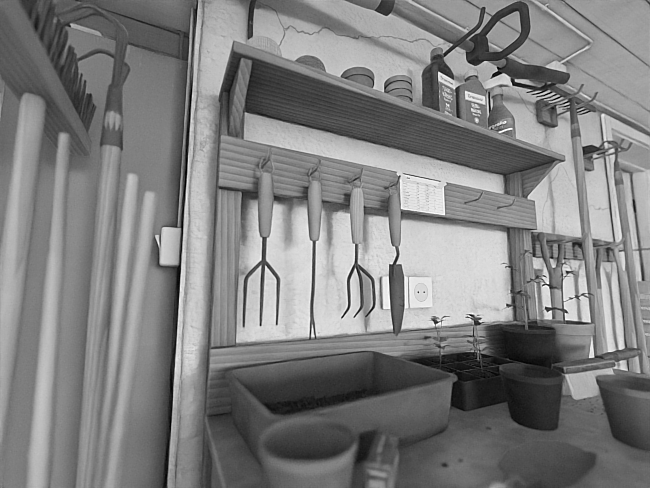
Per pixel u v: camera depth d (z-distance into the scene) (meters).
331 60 0.813
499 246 1.051
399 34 0.942
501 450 0.420
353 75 0.687
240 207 0.606
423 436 0.443
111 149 0.471
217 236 0.580
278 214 0.701
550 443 0.410
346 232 0.776
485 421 0.508
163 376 0.703
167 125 0.765
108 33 1.056
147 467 0.671
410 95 0.750
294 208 0.721
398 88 0.746
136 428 0.670
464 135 0.798
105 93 0.712
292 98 0.640
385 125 0.749
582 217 1.115
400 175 0.703
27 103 0.398
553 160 0.958
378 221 0.823
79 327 0.645
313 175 0.664
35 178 0.398
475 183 1.029
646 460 0.396
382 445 0.351
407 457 0.402
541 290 1.133
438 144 0.850
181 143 0.775
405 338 0.729
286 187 0.633
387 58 0.908
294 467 0.248
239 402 0.448
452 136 0.804
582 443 0.438
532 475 0.357
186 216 0.615
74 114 0.491
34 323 0.614
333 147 0.787
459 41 0.851
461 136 0.804
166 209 0.743
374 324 0.786
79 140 0.531
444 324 0.894
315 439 0.328
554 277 1.064
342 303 0.750
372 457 0.326
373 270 0.803
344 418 0.373
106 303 0.453
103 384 0.445
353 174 0.712
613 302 1.372
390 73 0.907
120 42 0.464
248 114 0.696
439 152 0.901
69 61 0.458
